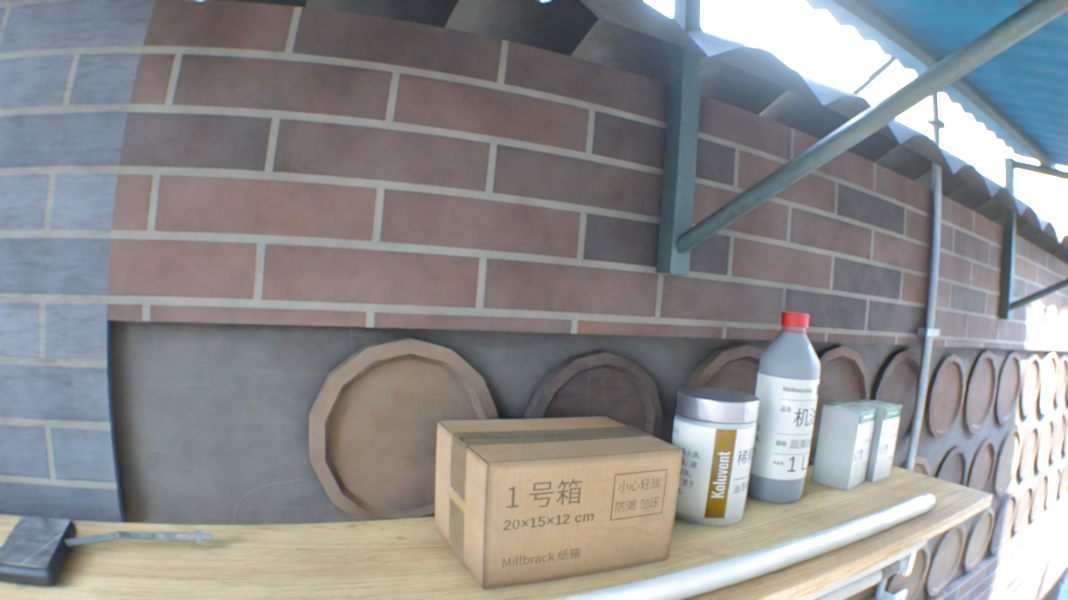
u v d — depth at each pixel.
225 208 0.529
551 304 0.724
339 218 0.591
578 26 0.871
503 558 0.523
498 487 0.513
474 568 0.535
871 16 0.765
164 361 0.529
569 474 0.544
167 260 0.504
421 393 0.669
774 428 0.798
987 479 1.543
